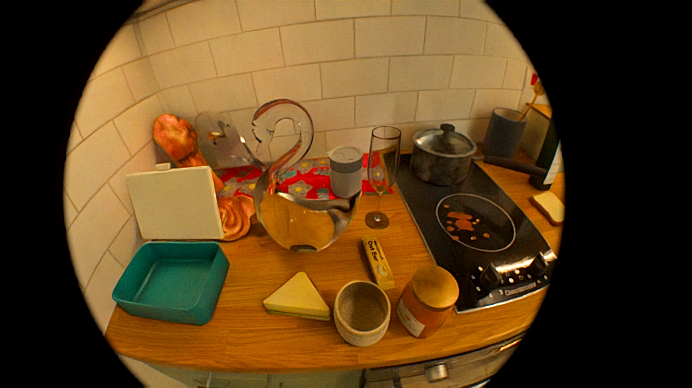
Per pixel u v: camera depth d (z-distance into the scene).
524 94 0.636
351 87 0.638
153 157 0.575
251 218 0.568
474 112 0.684
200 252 0.457
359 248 0.463
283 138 0.731
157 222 0.434
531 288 0.332
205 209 0.415
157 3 0.444
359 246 0.467
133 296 0.404
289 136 0.727
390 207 0.547
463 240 0.439
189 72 0.594
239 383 0.488
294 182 0.670
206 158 0.767
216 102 0.651
